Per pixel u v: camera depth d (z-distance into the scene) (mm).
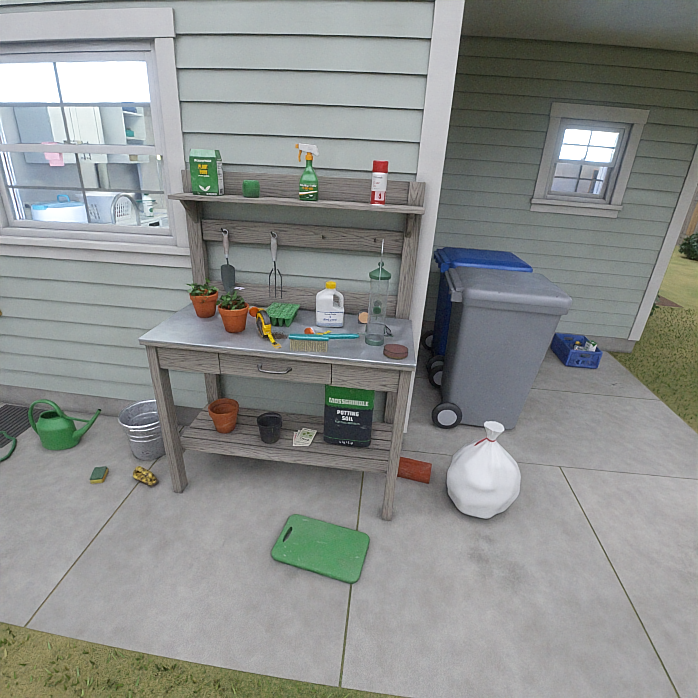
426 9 1480
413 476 2148
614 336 3854
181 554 1675
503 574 1665
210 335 1661
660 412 2913
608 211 3386
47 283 2172
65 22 1603
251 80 1648
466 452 1888
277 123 1705
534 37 2892
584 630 1457
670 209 3329
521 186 3393
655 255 3499
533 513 1981
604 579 1655
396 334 1774
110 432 2387
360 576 1631
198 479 2081
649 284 3600
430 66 1547
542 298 2148
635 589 1614
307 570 1639
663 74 2932
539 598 1571
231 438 2025
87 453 2206
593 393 3130
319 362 1583
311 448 1989
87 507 1865
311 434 2077
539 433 2608
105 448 2254
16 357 2420
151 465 2155
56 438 2176
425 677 1300
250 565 1649
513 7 2390
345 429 1970
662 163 3189
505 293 2173
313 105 1667
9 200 2062
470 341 2344
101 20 1589
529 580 1643
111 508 1870
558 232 3517
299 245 1876
